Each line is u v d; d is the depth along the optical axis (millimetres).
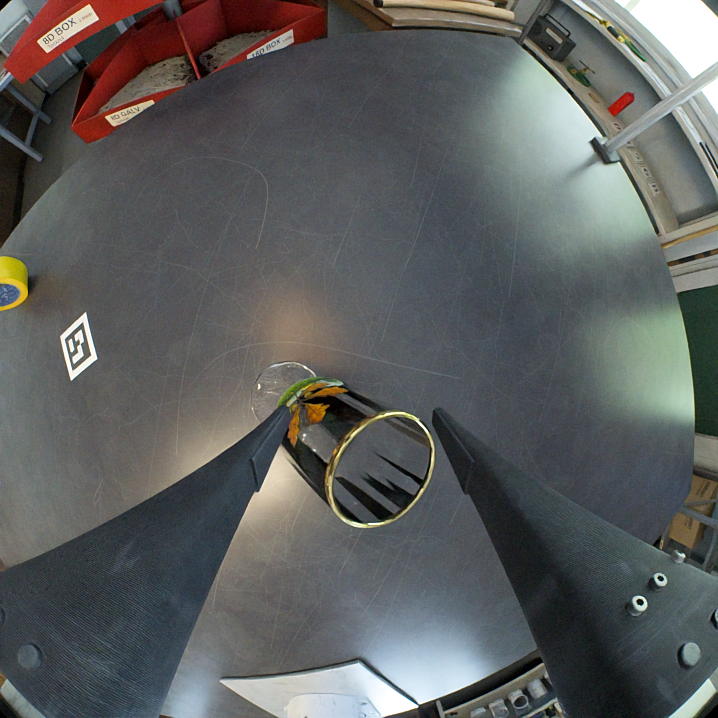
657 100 375
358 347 285
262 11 307
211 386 275
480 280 294
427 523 292
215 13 272
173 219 269
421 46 289
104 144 254
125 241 264
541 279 300
